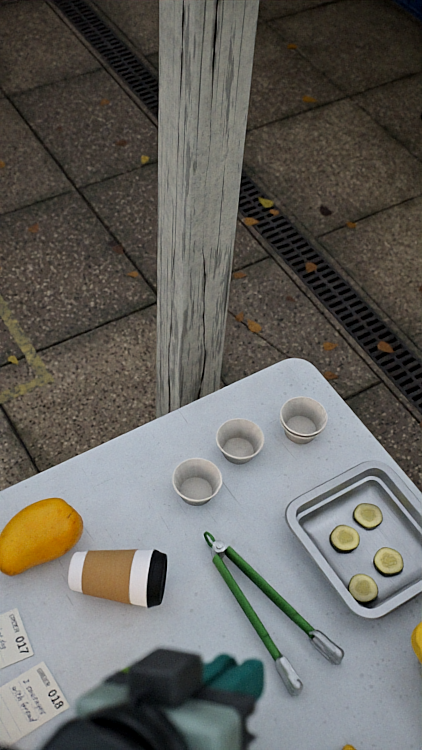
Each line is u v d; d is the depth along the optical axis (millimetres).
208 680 556
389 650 1004
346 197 2599
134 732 453
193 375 1656
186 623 1008
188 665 494
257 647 996
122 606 1015
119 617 1007
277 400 1209
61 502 1029
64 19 3072
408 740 945
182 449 1151
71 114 2751
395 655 1001
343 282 2390
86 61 2928
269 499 1114
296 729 944
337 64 3015
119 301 2290
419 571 1064
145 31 3059
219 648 993
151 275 2354
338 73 2982
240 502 1108
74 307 2267
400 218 2557
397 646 1008
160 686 483
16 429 2033
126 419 2066
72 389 2108
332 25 3162
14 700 942
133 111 2781
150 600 977
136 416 2073
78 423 2050
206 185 1289
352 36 3127
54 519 1009
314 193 2600
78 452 2002
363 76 2981
